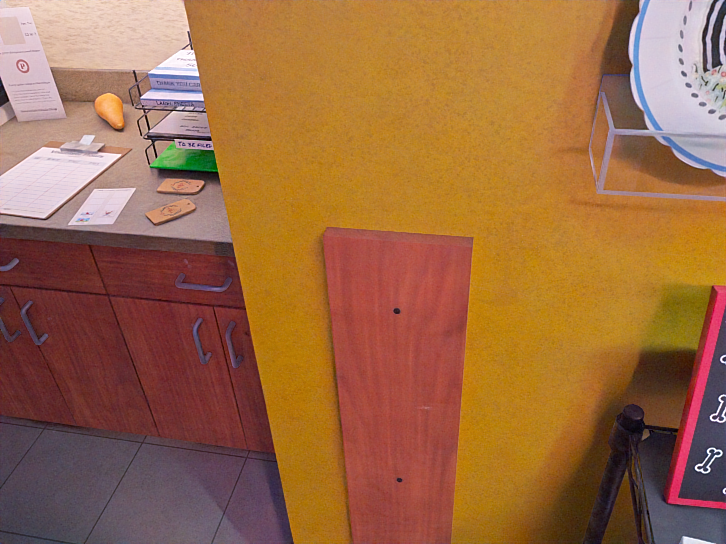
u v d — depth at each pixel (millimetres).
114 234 1213
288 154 675
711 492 659
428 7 558
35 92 1621
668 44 502
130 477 1667
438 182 661
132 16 1596
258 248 761
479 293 738
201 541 1515
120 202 1301
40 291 1389
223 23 603
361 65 602
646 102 521
